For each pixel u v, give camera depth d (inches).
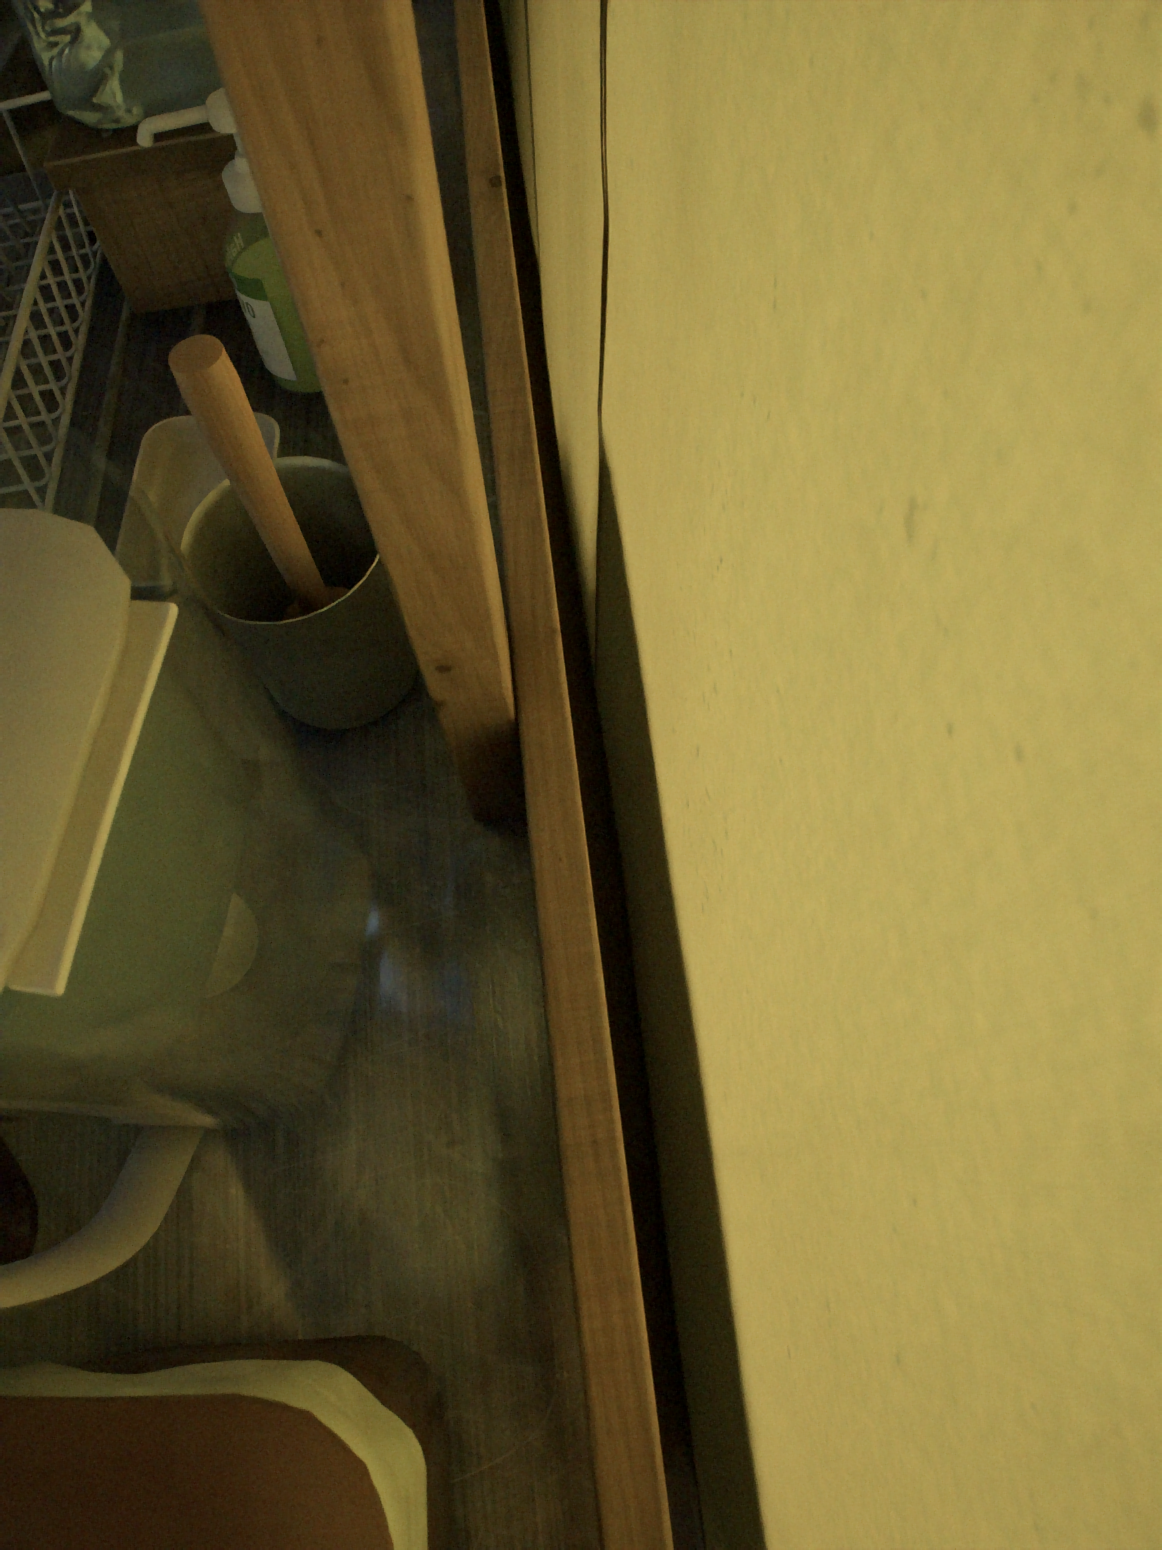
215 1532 6.50
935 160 6.11
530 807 12.97
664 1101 36.89
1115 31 3.96
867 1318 10.79
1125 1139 5.19
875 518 8.28
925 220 6.43
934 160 6.12
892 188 6.88
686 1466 40.57
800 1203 14.05
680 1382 39.67
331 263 6.39
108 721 7.48
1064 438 5.17
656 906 32.03
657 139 16.74
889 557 8.08
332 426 21.67
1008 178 5.25
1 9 32.79
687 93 13.60
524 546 14.82
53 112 34.46
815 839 11.41
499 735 13.97
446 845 17.31
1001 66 5.04
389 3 4.82
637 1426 9.83
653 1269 44.37
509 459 15.57
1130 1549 4.93
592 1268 10.55
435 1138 15.19
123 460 21.40
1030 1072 6.37
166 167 19.37
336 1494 6.87
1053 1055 6.02
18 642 7.37
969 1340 7.67
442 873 17.08
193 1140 12.92
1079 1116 5.72
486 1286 14.24
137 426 21.84
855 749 9.56
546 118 40.02
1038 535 5.61
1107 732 5.12
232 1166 15.00
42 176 26.67
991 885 6.78
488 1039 15.84
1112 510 4.81
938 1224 8.31
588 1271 10.54
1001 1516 6.98
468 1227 14.61
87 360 22.90
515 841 17.32
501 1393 13.58
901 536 7.76
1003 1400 6.97
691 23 12.66
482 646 11.52
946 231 6.15
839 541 9.31
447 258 7.94
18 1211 14.09
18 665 7.28
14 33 31.50
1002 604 6.19
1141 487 4.53
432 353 7.27
